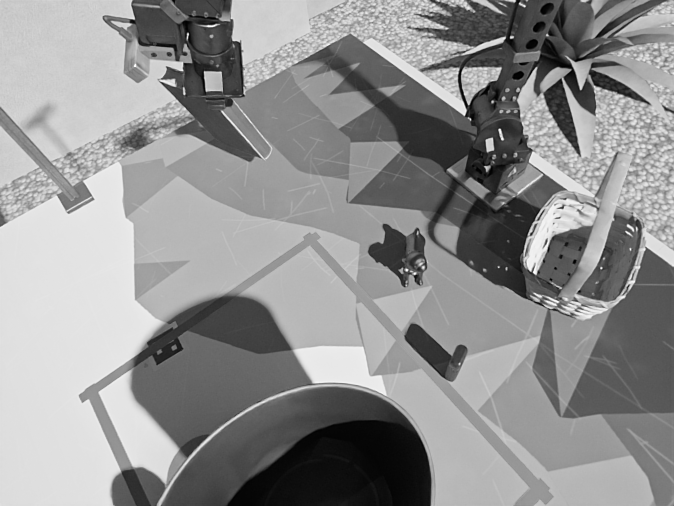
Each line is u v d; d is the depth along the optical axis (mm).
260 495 577
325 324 809
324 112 1079
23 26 1807
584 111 2083
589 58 2073
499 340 772
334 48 1196
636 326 767
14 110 1995
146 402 762
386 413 467
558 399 718
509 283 824
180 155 1042
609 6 2057
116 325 838
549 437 691
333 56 1180
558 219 817
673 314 773
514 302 805
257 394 756
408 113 1057
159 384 776
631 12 2008
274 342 799
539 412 710
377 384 750
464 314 800
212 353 797
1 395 786
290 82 1141
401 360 767
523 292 813
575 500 648
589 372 735
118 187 1006
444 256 861
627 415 699
